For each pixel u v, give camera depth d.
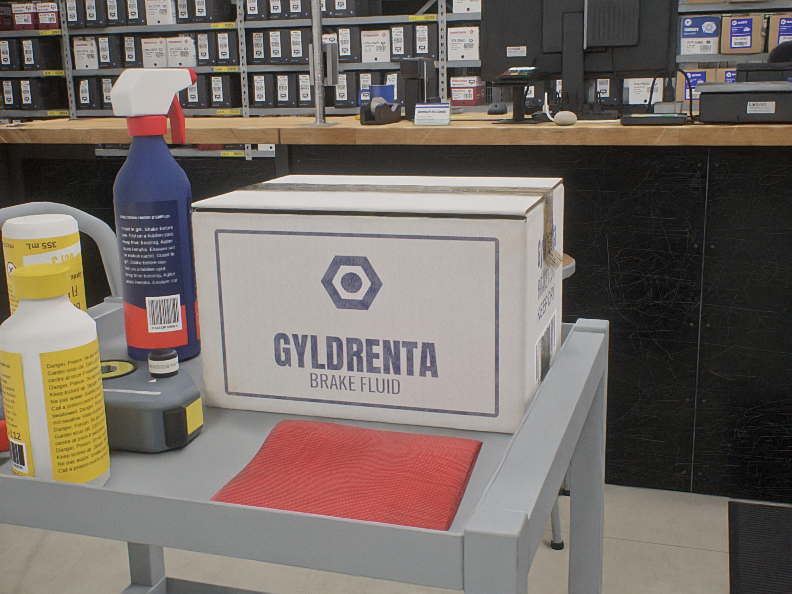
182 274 0.917
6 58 5.832
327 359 0.766
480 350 0.727
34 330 0.609
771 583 2.090
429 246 0.720
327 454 0.677
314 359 0.769
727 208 2.355
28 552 2.318
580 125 2.420
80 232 2.962
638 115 2.357
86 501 0.592
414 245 0.723
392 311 0.740
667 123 2.329
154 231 0.896
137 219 0.893
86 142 2.816
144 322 0.916
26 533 2.414
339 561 0.545
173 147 5.781
